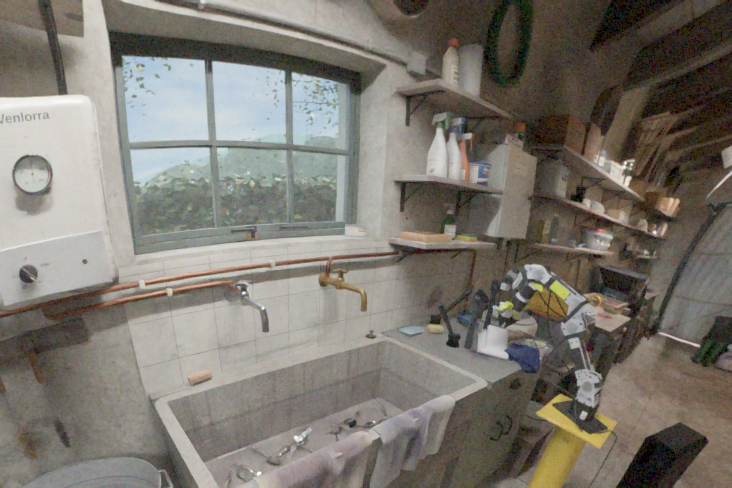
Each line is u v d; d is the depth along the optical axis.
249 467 1.297
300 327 1.391
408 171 1.300
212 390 1.204
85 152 0.575
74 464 1.093
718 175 3.656
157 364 1.147
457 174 1.243
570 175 2.009
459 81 1.079
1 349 0.851
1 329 0.844
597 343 2.126
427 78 1.109
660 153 2.921
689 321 4.312
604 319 2.262
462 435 1.288
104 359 1.050
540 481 1.327
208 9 0.687
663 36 1.717
